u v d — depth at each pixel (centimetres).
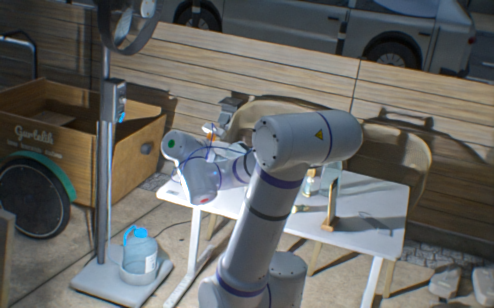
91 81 430.3
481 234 369.7
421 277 343.8
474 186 360.5
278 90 381.7
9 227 232.8
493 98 338.8
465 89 342.3
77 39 419.7
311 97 375.8
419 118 357.2
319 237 235.7
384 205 270.5
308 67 369.6
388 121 364.3
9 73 453.4
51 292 289.5
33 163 311.3
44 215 321.3
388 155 372.0
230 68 387.6
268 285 171.7
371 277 275.3
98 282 288.9
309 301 308.5
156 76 408.6
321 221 248.3
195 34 387.6
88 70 425.8
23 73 446.6
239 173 181.6
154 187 410.0
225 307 163.2
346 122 139.8
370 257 357.9
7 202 327.4
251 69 382.9
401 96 356.3
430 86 348.4
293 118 133.8
